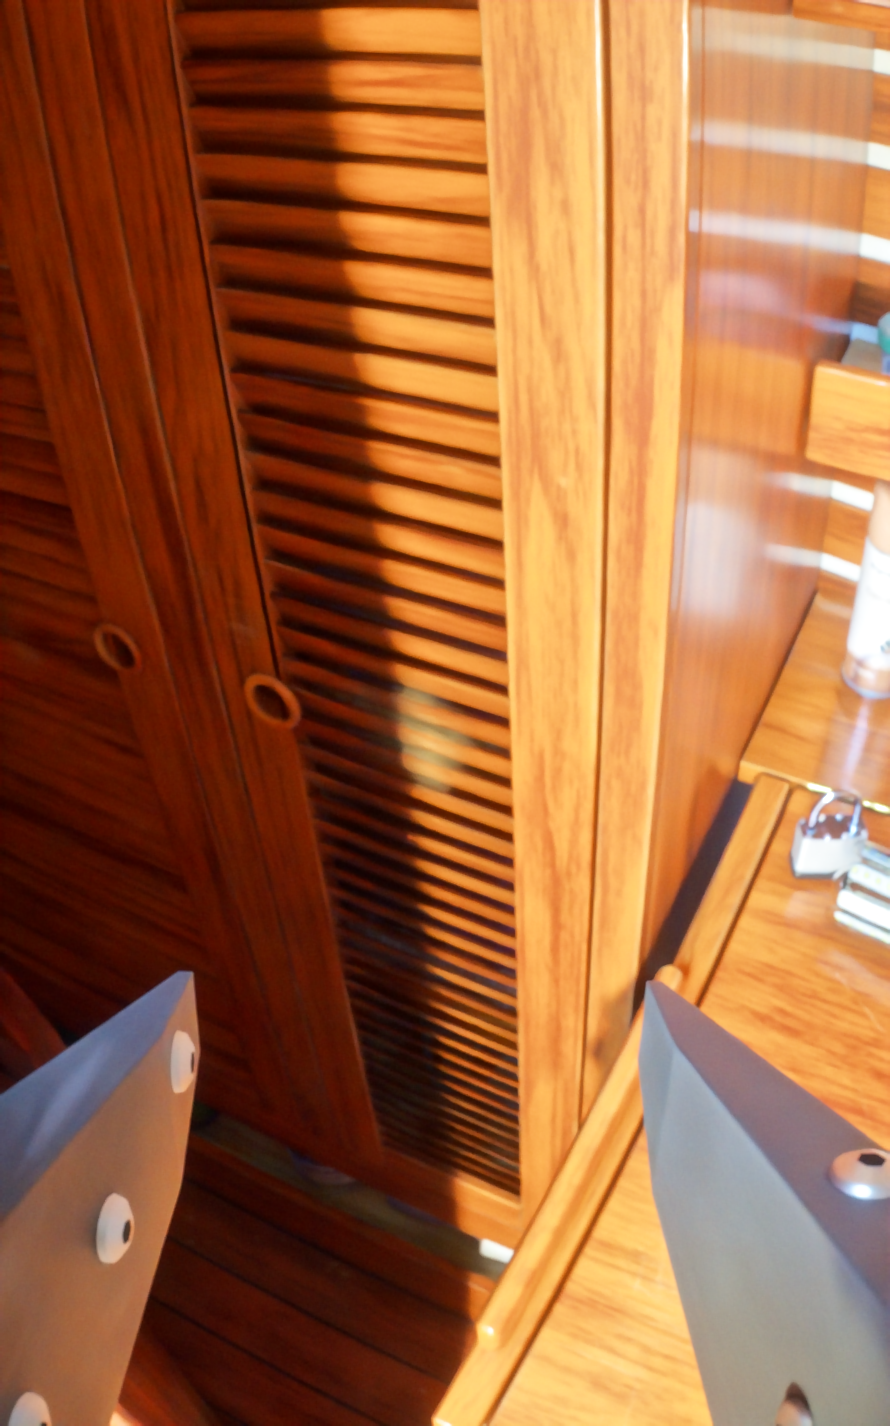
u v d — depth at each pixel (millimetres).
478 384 473
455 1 373
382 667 613
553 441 469
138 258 508
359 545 745
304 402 526
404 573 562
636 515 472
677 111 356
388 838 871
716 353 457
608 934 656
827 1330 74
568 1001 719
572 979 701
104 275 524
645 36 343
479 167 416
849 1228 76
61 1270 84
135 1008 112
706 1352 97
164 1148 108
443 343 472
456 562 549
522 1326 521
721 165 400
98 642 714
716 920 685
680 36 338
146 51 432
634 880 616
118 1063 100
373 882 746
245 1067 1053
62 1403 83
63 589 718
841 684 820
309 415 536
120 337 546
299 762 698
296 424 533
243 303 503
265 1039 980
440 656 590
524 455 480
